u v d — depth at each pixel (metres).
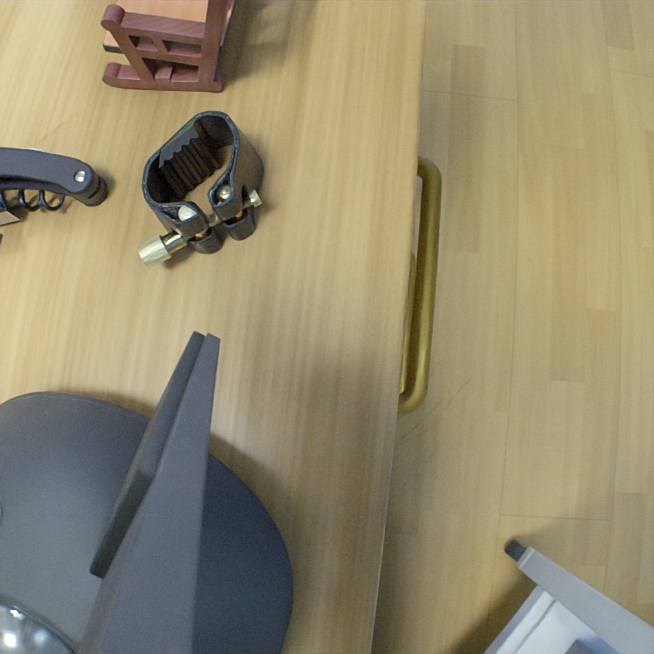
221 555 0.144
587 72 1.014
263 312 0.190
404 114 0.202
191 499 0.053
